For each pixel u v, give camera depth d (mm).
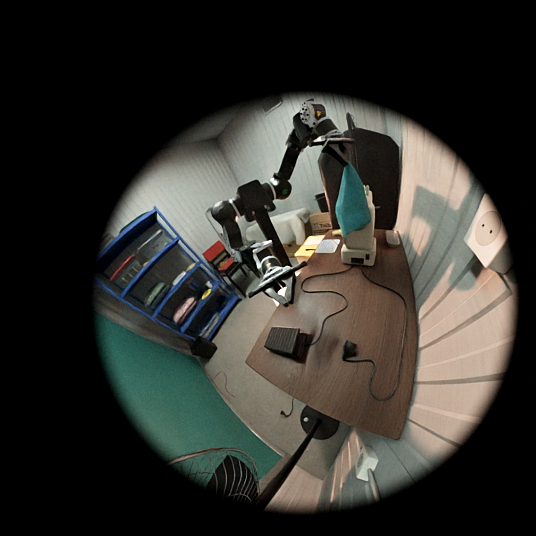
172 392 538
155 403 345
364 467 161
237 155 1090
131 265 673
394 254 500
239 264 1737
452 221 140
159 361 701
